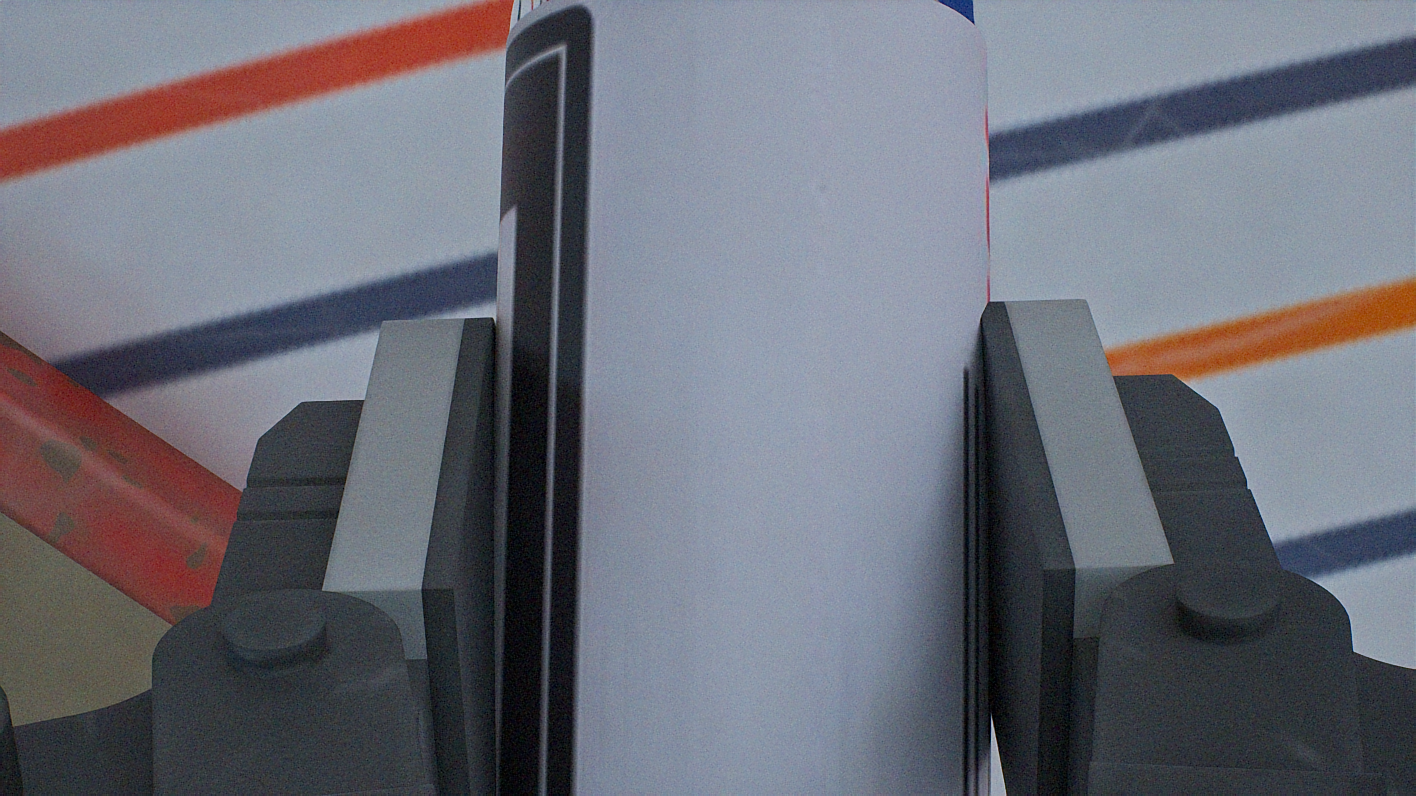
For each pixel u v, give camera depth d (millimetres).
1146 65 286
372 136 289
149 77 288
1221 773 112
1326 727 124
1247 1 283
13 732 129
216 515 294
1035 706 145
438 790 145
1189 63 285
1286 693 127
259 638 131
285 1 285
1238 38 284
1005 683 161
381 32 286
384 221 292
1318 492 301
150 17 285
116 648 1190
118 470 289
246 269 294
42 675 1195
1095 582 141
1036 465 151
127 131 289
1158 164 289
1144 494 147
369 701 129
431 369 164
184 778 123
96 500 288
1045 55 285
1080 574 140
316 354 297
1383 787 111
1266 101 287
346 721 127
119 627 1186
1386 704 135
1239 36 284
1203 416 164
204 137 290
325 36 286
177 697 129
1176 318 295
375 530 146
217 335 297
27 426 286
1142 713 126
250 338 297
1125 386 168
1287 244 292
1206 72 286
